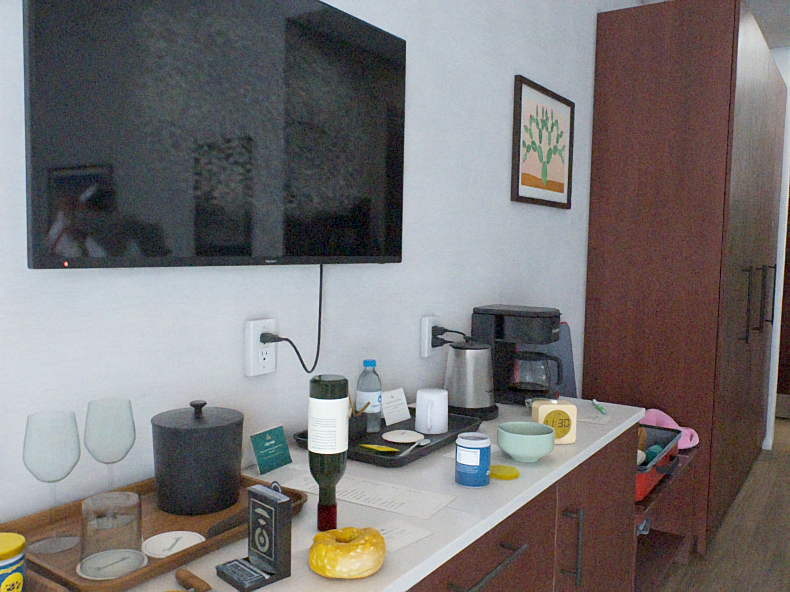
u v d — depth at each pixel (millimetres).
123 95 1112
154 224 1175
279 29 1392
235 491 1179
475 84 2241
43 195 1014
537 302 2773
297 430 1622
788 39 4312
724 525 3341
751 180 3382
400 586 945
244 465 1384
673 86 2985
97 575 920
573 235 3068
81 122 1056
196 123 1235
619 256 3148
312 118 1489
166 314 1298
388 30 1829
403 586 952
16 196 1057
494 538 1222
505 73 2416
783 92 4307
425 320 2043
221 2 1266
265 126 1375
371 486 1297
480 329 2033
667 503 2942
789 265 5409
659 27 3004
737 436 3498
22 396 1082
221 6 1266
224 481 1150
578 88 3013
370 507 1196
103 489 1209
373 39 1651
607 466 1762
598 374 3229
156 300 1277
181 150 1212
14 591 793
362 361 1819
